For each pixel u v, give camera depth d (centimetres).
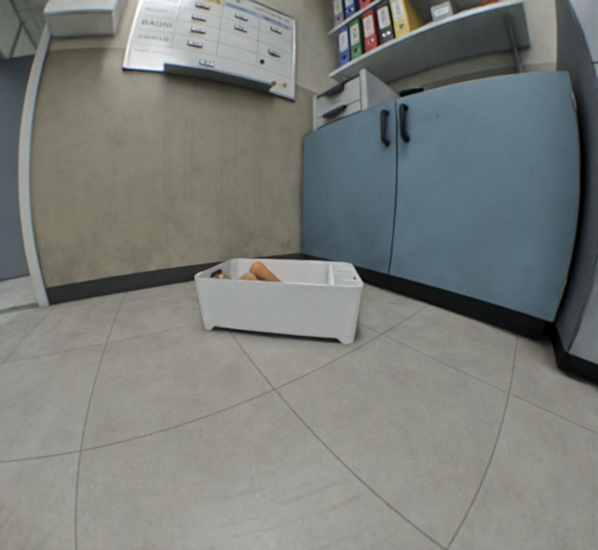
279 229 119.1
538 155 30.8
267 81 88.0
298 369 40.1
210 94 76.8
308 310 47.2
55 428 17.9
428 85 78.7
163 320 57.4
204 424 26.4
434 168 57.8
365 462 21.1
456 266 58.5
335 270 69.5
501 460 16.1
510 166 38.3
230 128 87.8
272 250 119.9
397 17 53.9
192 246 93.9
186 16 52.8
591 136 16.2
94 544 7.1
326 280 70.8
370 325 57.5
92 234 66.4
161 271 88.0
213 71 68.3
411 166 64.3
